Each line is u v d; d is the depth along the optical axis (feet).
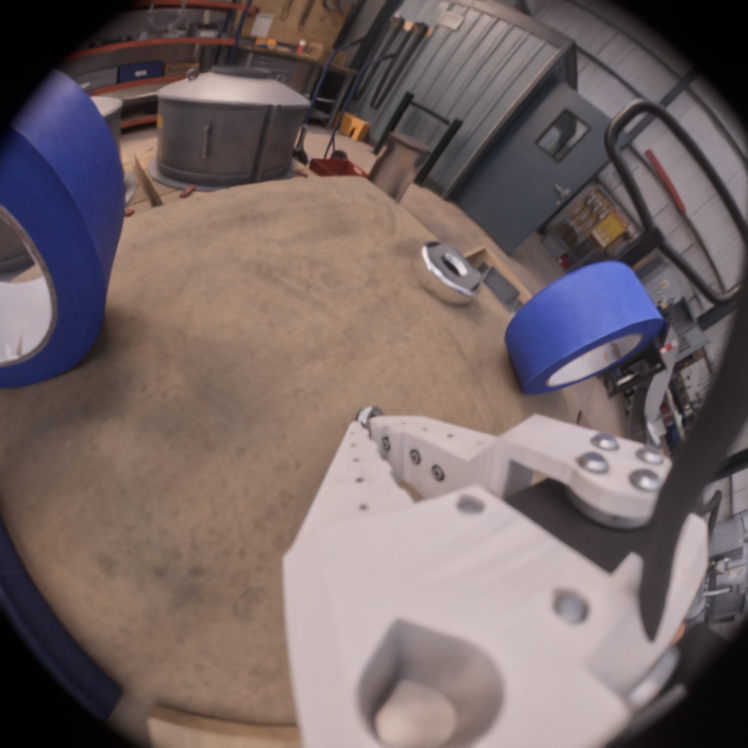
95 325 0.187
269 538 0.260
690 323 10.980
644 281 12.783
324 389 0.382
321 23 4.148
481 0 2.422
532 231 7.775
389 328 0.496
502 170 7.235
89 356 0.229
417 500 0.366
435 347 0.530
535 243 13.504
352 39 5.322
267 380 0.348
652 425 6.850
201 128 2.370
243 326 0.365
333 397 0.383
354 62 6.090
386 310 0.515
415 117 7.223
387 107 7.418
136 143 3.500
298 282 0.449
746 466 8.143
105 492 0.185
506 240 8.635
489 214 8.531
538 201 7.037
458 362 0.543
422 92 6.346
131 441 0.228
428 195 8.258
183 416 0.274
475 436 0.231
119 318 0.271
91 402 0.213
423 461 0.244
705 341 9.124
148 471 0.225
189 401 0.286
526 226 7.831
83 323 0.172
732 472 9.660
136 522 0.192
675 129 0.408
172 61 2.907
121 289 0.286
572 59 3.066
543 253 13.263
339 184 0.699
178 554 0.201
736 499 9.951
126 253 0.308
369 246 0.595
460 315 0.628
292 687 0.166
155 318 0.301
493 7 2.504
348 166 5.846
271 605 0.220
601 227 10.991
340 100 7.205
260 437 0.311
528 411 0.590
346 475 0.187
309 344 0.404
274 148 3.449
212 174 3.172
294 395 0.357
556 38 2.466
